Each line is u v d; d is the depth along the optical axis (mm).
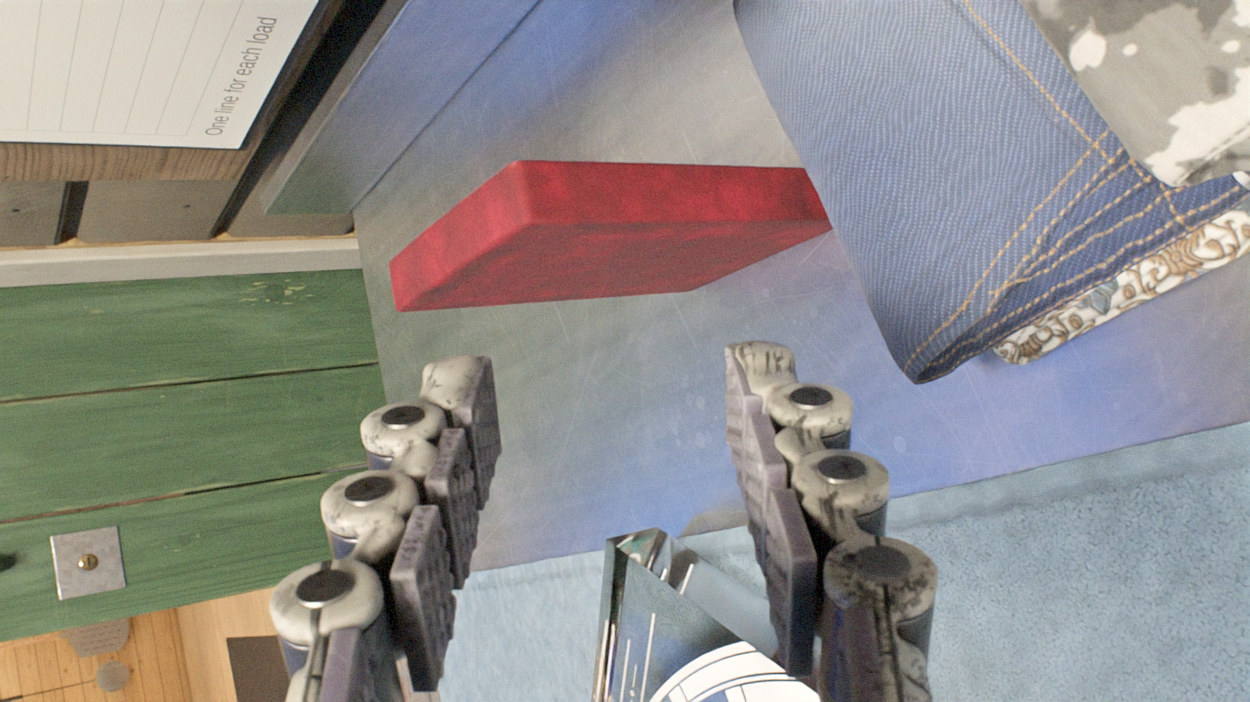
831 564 131
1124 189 223
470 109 513
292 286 1056
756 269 351
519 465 506
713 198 277
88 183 670
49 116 446
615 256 295
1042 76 236
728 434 200
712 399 377
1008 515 274
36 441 893
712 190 277
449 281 284
